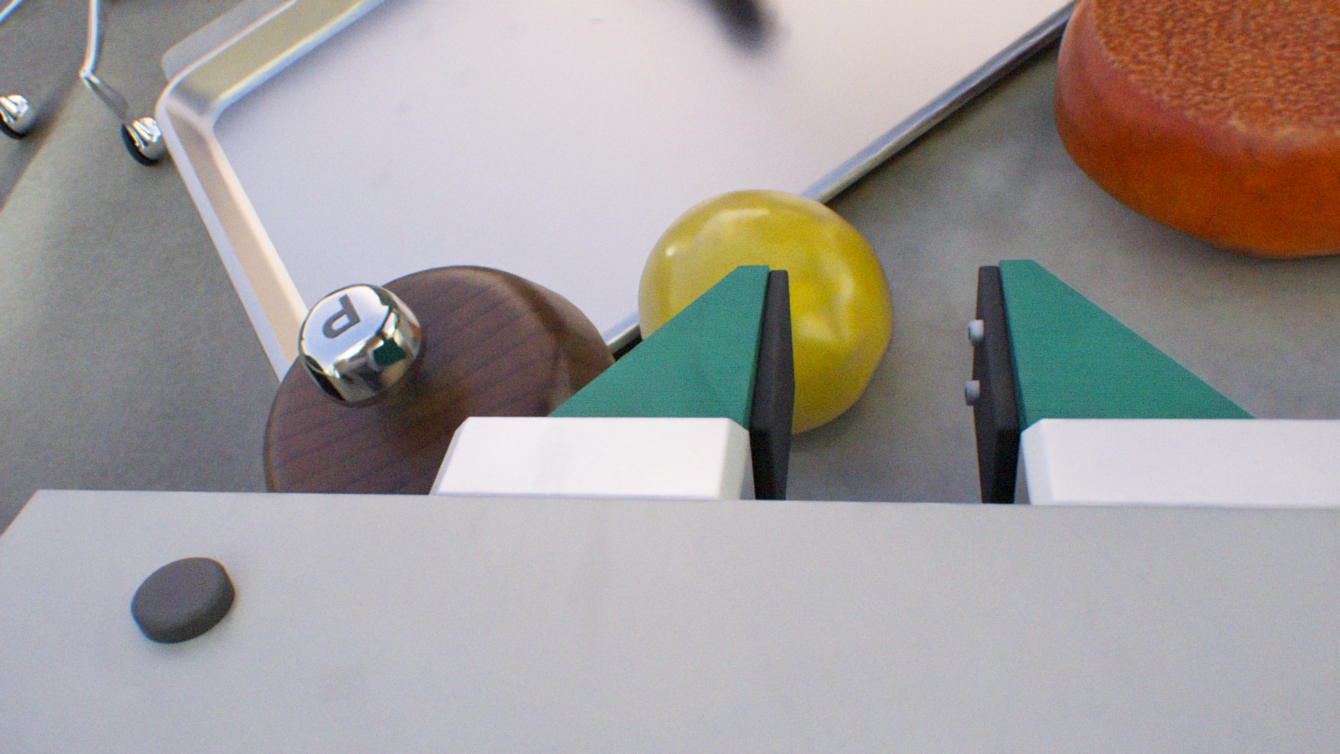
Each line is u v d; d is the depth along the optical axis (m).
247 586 0.076
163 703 0.069
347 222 0.432
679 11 0.436
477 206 0.413
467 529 0.078
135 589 0.077
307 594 0.075
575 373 0.140
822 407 0.283
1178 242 0.314
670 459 0.092
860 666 0.066
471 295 0.147
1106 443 0.088
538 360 0.138
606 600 0.072
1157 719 0.061
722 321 0.115
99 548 0.081
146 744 0.067
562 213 0.397
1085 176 0.336
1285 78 0.260
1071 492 0.084
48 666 0.073
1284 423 0.087
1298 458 0.085
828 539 0.073
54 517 0.084
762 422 0.105
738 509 0.076
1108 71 0.277
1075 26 0.292
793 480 0.312
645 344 0.113
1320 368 0.282
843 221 0.288
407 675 0.069
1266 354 0.288
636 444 0.094
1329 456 0.084
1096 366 0.102
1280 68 0.262
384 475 0.135
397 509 0.080
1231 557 0.069
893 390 0.318
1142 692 0.062
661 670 0.067
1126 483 0.085
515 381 0.137
